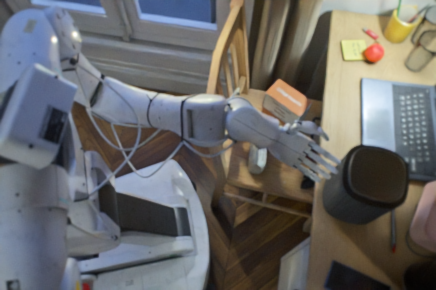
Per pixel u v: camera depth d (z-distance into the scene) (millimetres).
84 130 1939
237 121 752
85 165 732
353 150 865
